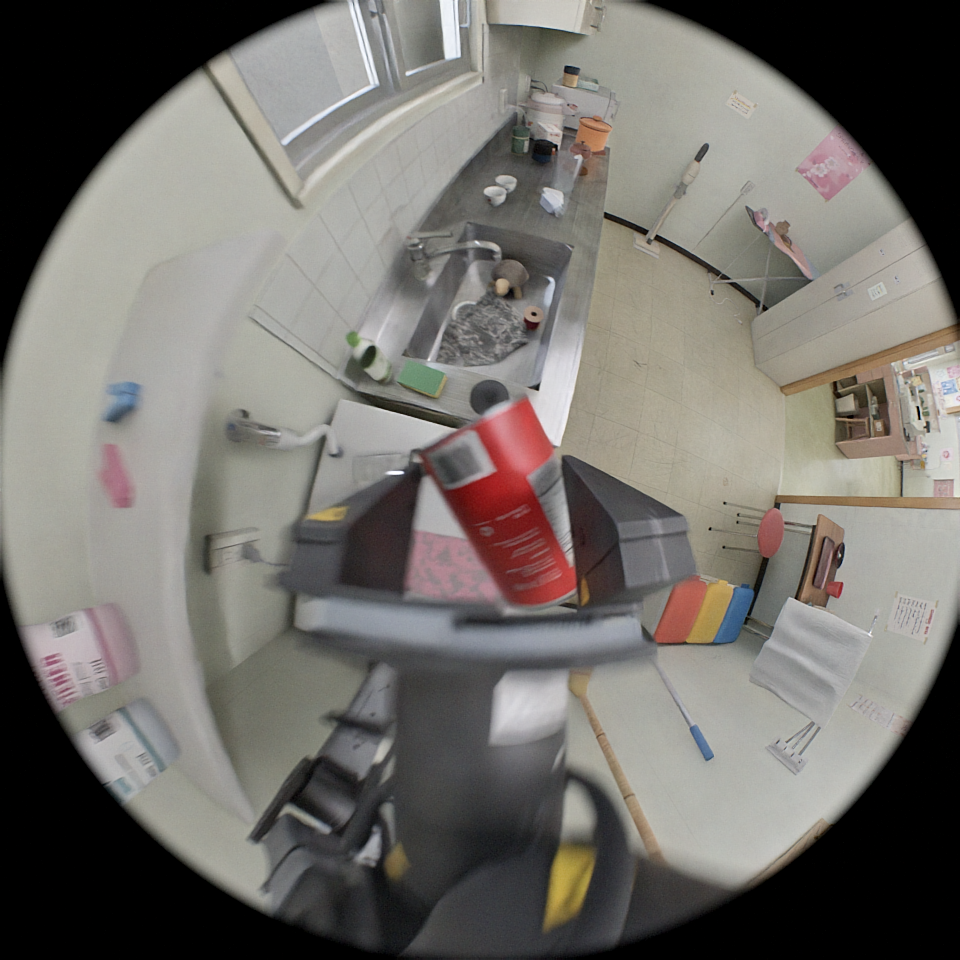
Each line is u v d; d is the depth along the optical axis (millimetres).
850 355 684
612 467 1449
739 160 492
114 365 87
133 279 77
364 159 271
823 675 231
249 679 323
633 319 1494
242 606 370
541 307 820
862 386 1060
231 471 322
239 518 356
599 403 1465
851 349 646
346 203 310
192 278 89
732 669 735
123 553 80
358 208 344
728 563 1422
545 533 154
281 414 413
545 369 636
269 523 443
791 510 1256
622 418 1462
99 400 86
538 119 564
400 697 59
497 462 144
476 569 523
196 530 260
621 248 1526
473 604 63
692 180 795
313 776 125
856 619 465
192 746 71
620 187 1194
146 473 83
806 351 987
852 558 636
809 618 377
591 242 659
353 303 492
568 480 142
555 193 664
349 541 85
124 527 81
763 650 483
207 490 276
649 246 1489
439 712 52
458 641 62
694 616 987
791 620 441
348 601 65
